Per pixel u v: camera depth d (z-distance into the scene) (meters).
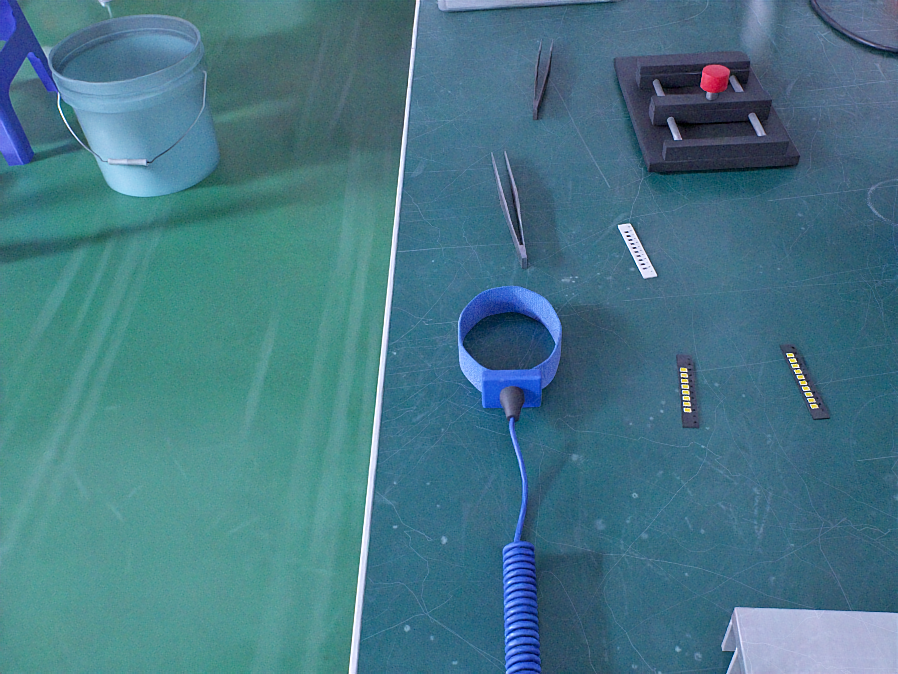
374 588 0.378
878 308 0.488
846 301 0.493
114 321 1.636
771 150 0.576
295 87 2.248
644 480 0.412
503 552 0.377
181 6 2.638
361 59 2.342
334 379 1.504
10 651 1.172
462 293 0.512
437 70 0.708
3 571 1.261
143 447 1.415
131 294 1.690
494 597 0.372
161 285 1.705
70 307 1.670
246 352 1.561
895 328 0.476
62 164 2.034
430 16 0.781
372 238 1.782
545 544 0.389
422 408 0.450
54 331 1.624
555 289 0.511
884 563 0.375
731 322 0.485
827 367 0.458
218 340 1.587
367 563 0.387
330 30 2.476
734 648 0.349
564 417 0.441
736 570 0.376
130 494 1.349
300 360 1.541
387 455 0.429
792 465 0.414
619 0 0.787
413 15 2.522
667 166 0.583
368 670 0.352
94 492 1.355
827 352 0.465
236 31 2.498
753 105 0.601
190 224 1.844
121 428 1.446
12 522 1.322
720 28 0.739
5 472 1.391
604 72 0.694
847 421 0.432
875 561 0.376
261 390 1.493
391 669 0.351
